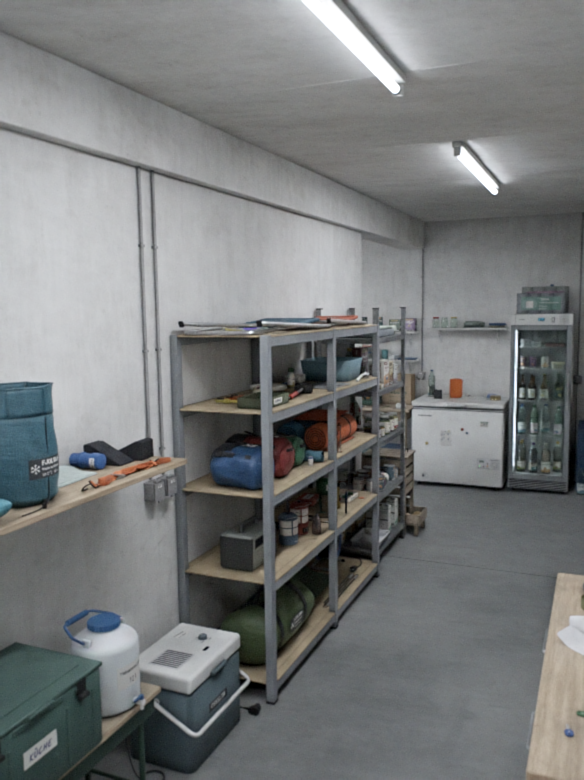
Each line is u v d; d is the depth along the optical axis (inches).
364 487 200.54
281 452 136.72
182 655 115.30
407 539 218.82
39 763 79.74
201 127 132.17
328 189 193.83
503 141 152.28
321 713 125.99
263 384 122.23
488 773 109.27
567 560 199.07
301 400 138.62
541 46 96.22
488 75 108.12
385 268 307.47
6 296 93.33
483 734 119.18
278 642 135.94
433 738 118.28
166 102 119.91
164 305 127.15
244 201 153.99
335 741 117.84
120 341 115.84
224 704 115.96
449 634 155.46
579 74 108.26
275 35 90.98
